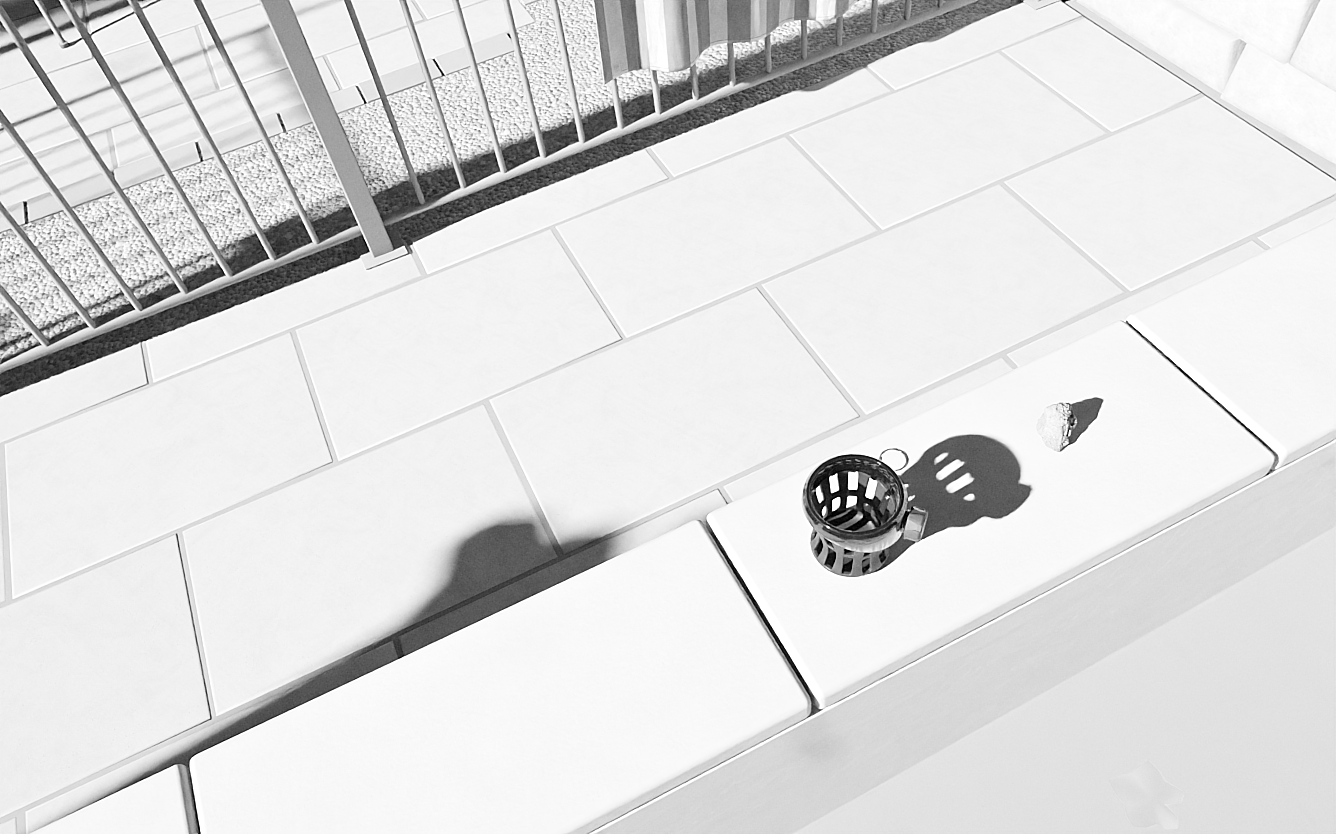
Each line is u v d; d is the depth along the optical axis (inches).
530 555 68.60
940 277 80.76
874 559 41.27
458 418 76.89
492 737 39.30
